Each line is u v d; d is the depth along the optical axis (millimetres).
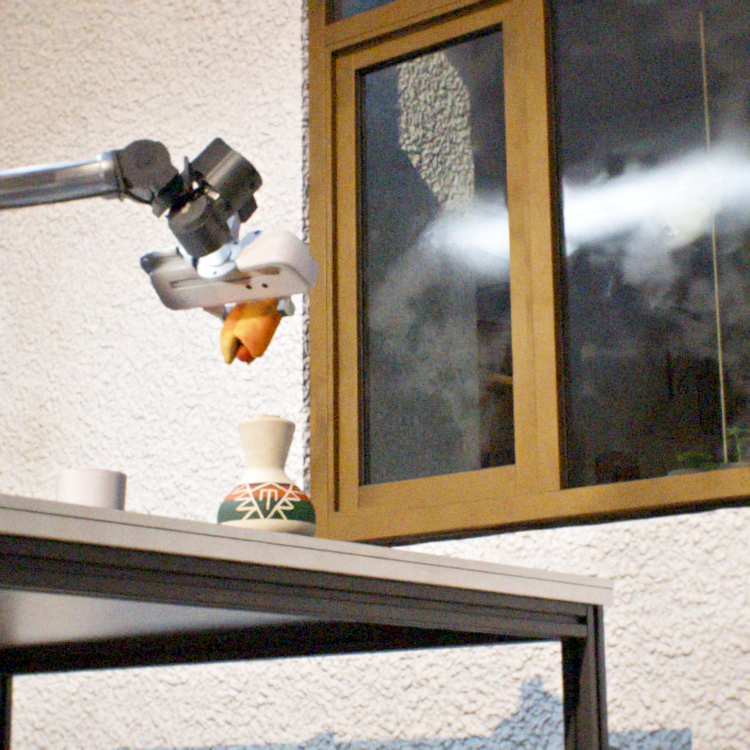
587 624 2290
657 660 2603
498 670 2776
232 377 3251
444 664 2843
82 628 2575
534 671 2734
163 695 3228
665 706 2582
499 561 2808
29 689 3461
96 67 3643
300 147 3238
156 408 3364
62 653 2896
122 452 3402
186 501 3273
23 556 1577
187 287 2096
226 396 3252
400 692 2890
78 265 3576
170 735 3200
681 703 2566
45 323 3612
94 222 3566
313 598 1871
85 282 3555
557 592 2226
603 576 2684
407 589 2001
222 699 3135
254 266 2025
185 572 1728
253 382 3216
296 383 3147
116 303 3485
